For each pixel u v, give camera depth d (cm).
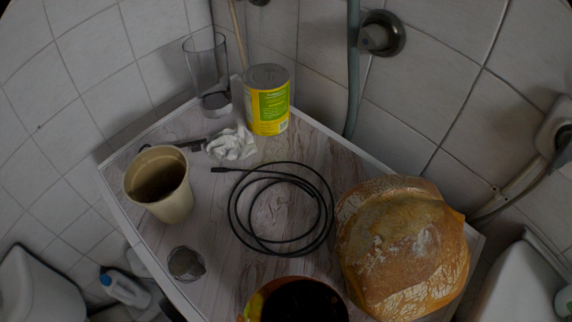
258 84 38.8
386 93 39.5
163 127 47.5
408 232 25.6
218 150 42.9
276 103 40.7
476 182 35.5
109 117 54.6
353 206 31.0
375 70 38.3
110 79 49.2
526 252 29.1
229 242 35.0
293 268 33.2
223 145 43.2
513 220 32.7
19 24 22.7
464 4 22.2
